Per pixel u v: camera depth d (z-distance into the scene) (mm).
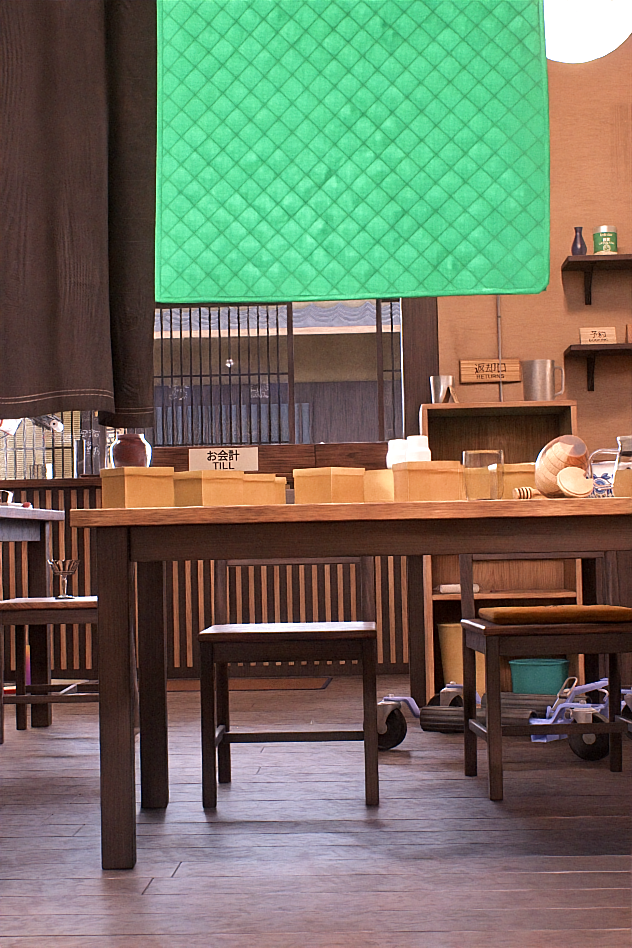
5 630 6969
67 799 3686
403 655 6874
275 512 2864
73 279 1611
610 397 5525
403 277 1553
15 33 1575
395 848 3016
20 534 4930
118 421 1695
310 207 1555
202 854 3000
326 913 2502
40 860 2977
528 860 2875
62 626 6943
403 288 1555
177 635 6919
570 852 2941
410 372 5553
